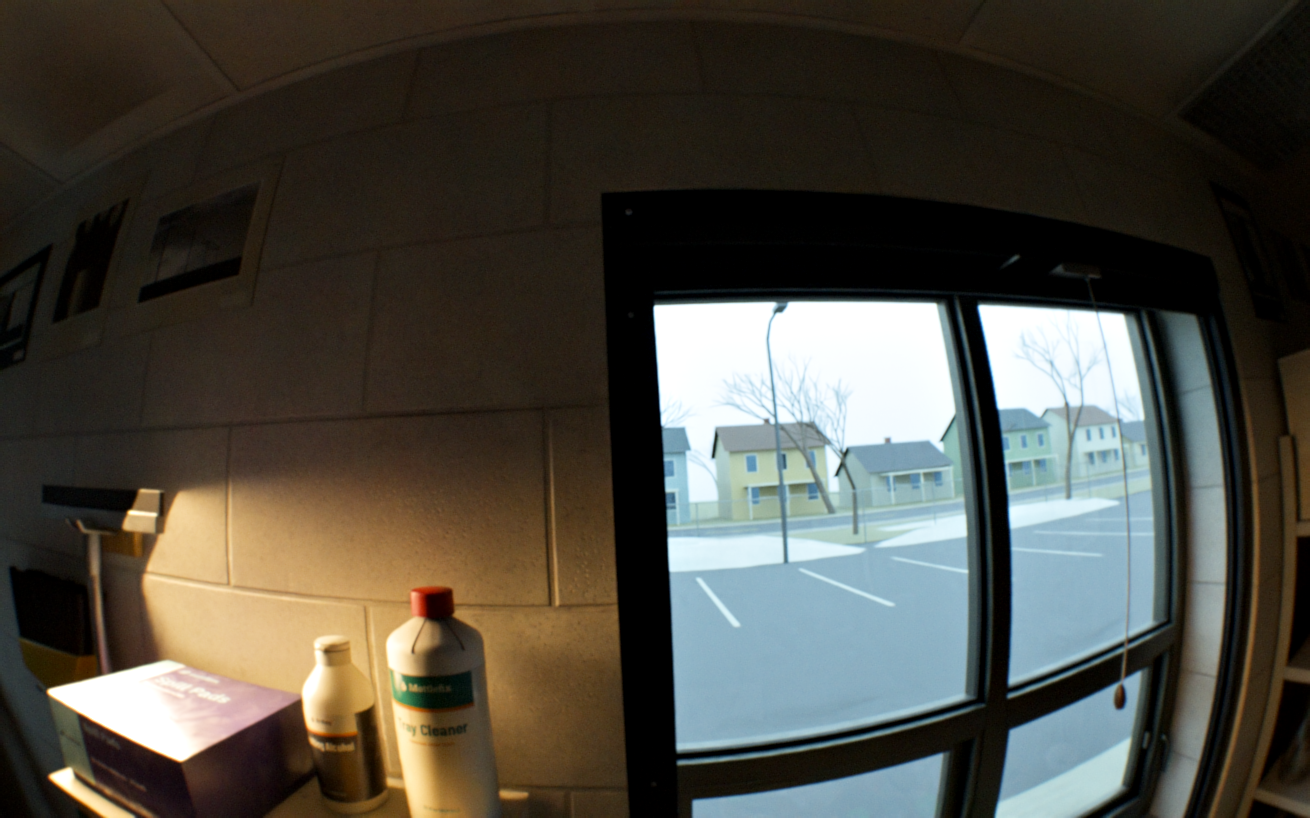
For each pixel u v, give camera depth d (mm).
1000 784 588
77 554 474
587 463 485
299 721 399
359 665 453
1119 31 412
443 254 529
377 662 453
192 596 465
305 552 474
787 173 539
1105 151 556
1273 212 553
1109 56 472
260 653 454
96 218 579
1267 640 385
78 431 508
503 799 409
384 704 445
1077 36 463
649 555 481
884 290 548
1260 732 342
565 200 537
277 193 557
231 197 560
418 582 468
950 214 532
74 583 456
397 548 474
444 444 492
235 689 397
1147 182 547
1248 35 241
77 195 601
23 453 505
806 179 537
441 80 580
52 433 509
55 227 592
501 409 497
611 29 589
